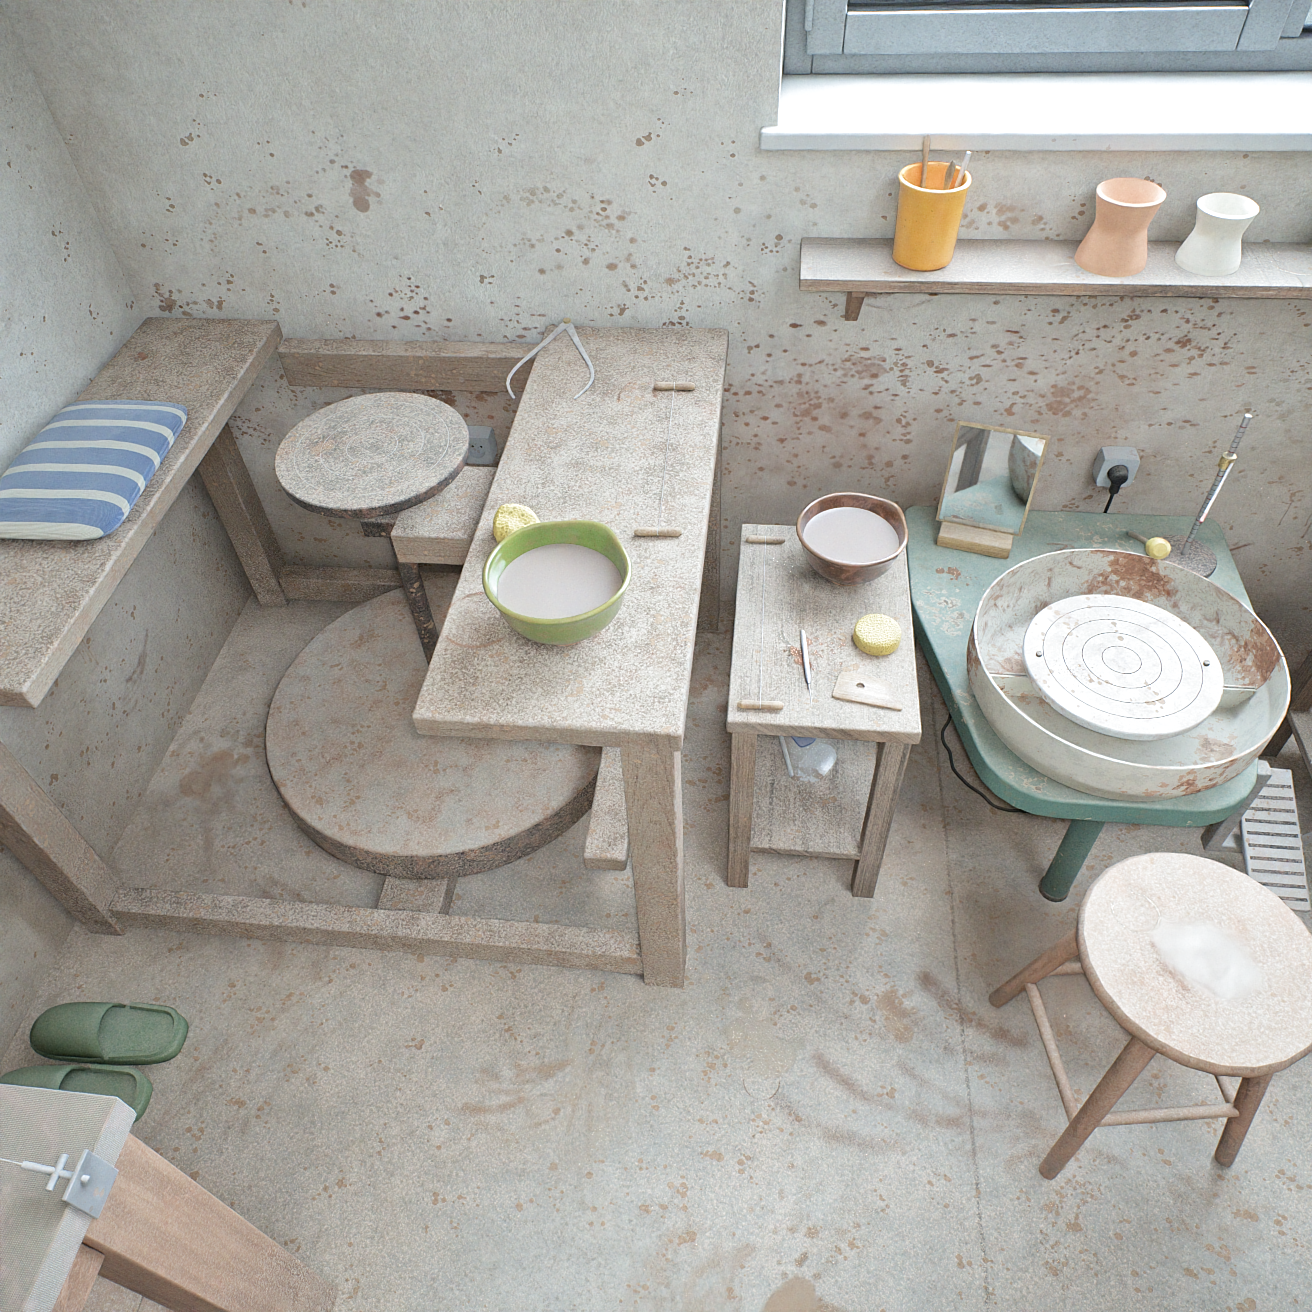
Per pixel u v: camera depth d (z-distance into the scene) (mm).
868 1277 1482
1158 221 1663
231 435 2181
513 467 1610
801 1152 1600
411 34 1585
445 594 2215
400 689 2028
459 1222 1555
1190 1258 1480
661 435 1650
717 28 1529
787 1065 1691
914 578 1886
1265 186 1604
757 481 2155
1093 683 1570
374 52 1611
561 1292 1487
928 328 1850
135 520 1564
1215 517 2086
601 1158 1607
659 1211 1553
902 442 2040
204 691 2312
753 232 1756
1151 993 1290
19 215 1686
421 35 1584
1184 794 1475
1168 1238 1498
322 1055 1738
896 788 1623
